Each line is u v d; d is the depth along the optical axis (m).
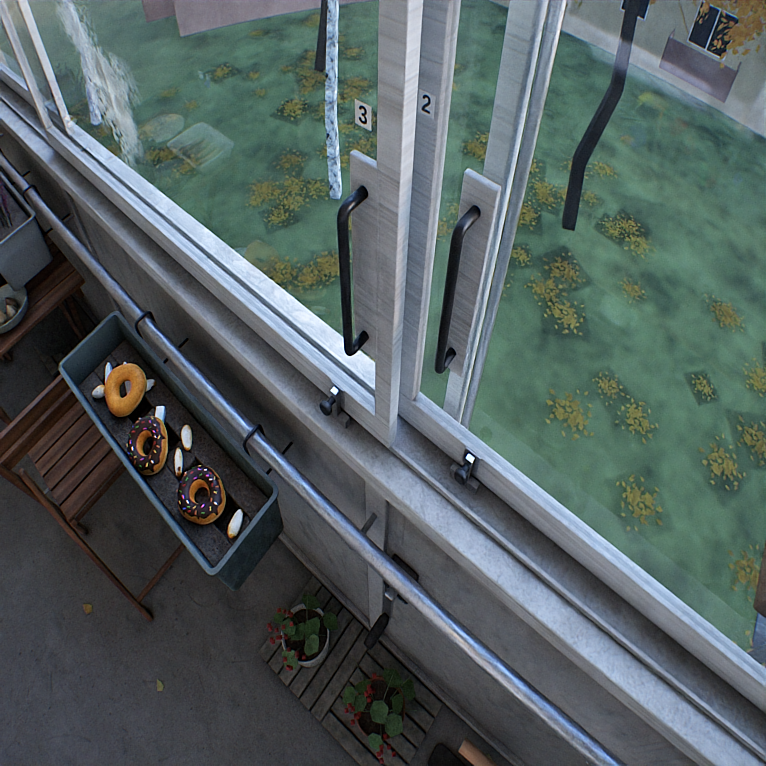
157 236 0.946
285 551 1.732
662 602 0.597
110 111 0.790
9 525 1.677
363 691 1.285
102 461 1.354
